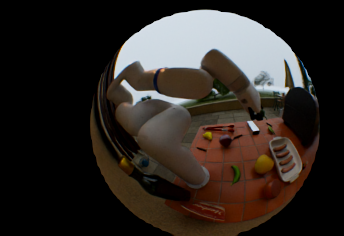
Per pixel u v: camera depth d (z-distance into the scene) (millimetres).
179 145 134
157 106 178
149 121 102
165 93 135
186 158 148
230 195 154
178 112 163
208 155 367
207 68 139
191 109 3499
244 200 114
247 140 378
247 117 2118
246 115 2258
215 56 105
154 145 86
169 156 106
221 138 375
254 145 326
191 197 172
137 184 138
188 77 108
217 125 632
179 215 74
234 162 285
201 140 500
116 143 140
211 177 248
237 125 549
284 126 323
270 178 136
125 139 209
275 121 420
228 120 2271
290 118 248
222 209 85
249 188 151
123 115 92
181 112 172
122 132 195
